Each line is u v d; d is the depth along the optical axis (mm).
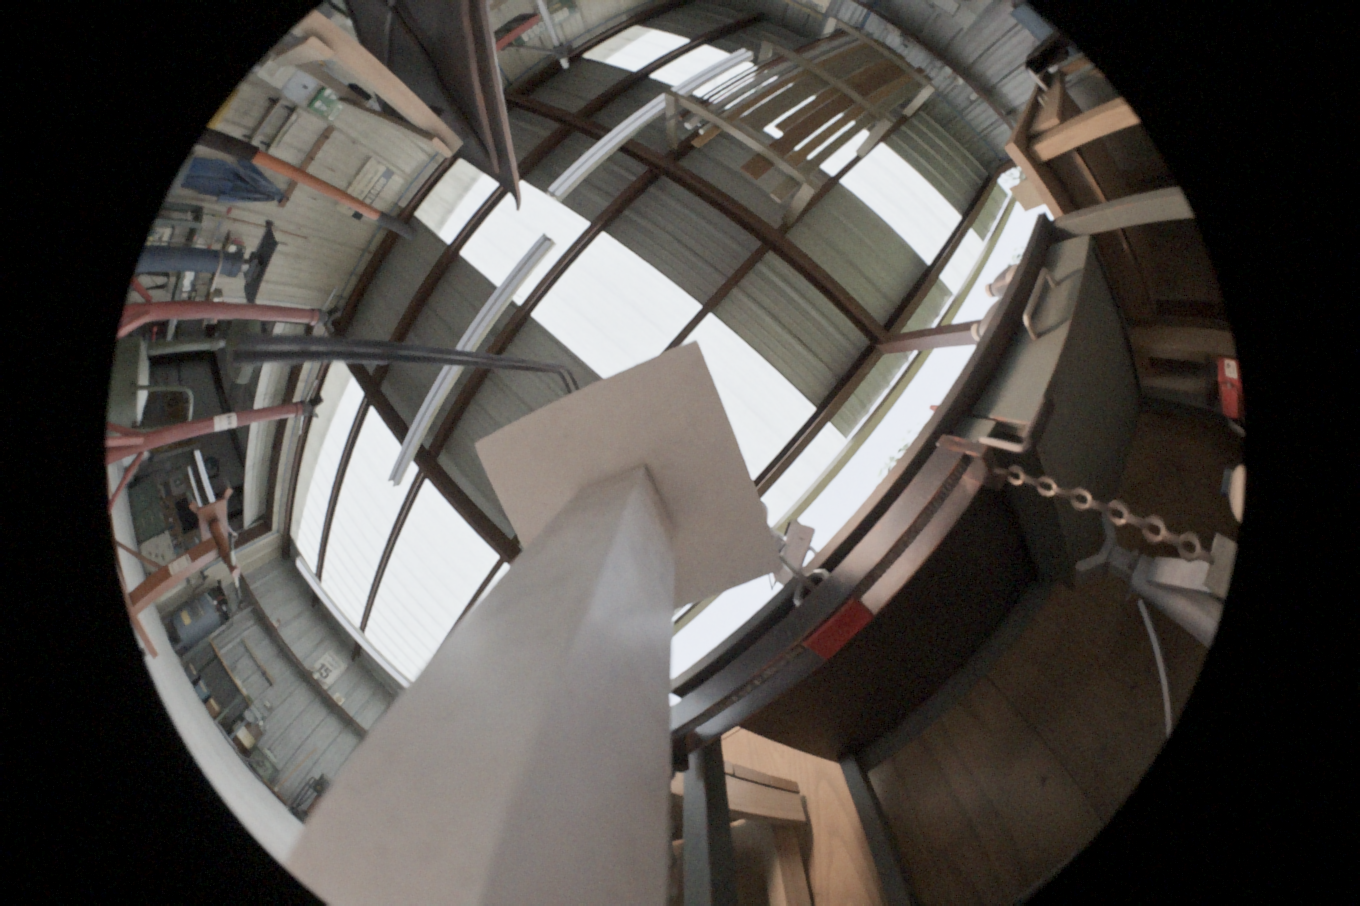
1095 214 179
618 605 184
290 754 1173
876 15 1069
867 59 1445
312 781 1150
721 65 1817
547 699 93
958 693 450
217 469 2392
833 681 481
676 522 471
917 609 457
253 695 1264
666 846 87
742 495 464
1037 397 279
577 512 341
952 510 305
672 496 465
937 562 441
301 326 2425
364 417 2932
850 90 1509
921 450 410
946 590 451
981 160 2001
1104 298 240
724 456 455
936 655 479
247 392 2744
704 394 441
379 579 3191
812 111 1654
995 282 536
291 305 1895
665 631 242
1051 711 245
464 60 324
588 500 375
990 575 449
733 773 530
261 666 1718
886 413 2461
